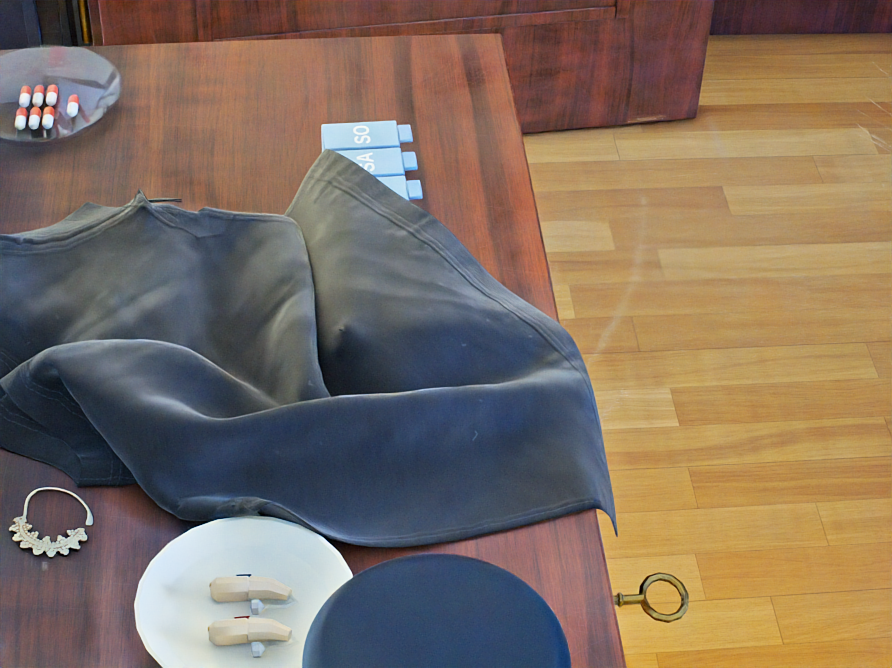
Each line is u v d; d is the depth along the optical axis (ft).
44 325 2.820
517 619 1.459
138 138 3.312
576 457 2.692
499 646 1.438
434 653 1.431
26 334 2.807
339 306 2.833
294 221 3.020
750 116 8.084
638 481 6.321
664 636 5.789
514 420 2.719
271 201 3.173
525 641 1.442
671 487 6.302
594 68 7.693
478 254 3.072
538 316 2.922
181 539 2.486
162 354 2.689
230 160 3.265
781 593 5.936
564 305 7.043
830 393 6.690
